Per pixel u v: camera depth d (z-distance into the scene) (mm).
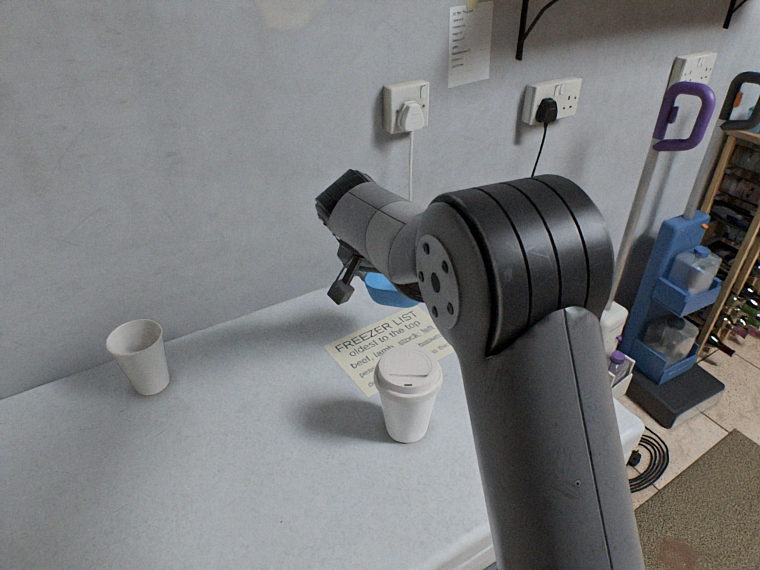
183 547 609
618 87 1315
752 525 1484
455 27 976
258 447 725
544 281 265
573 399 273
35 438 735
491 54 1054
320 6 829
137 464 702
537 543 283
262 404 787
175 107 794
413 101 964
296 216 1011
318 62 875
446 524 633
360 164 1026
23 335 850
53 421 760
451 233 273
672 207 1786
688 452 1701
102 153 773
